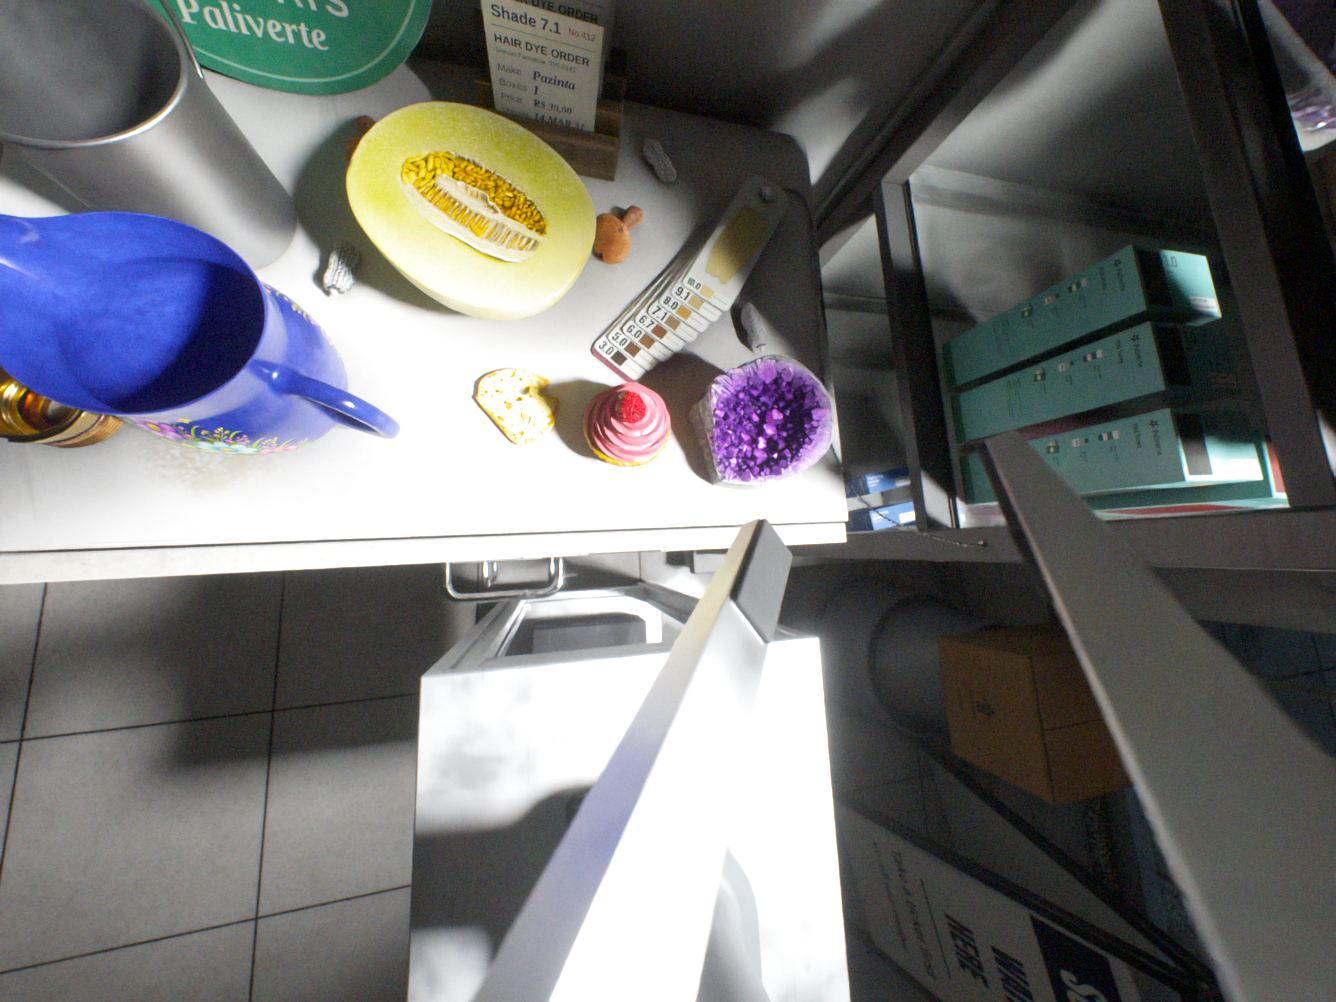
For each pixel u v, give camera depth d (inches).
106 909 33.43
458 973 12.61
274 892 35.95
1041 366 14.35
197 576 37.95
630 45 15.17
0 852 32.55
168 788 35.36
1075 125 18.48
